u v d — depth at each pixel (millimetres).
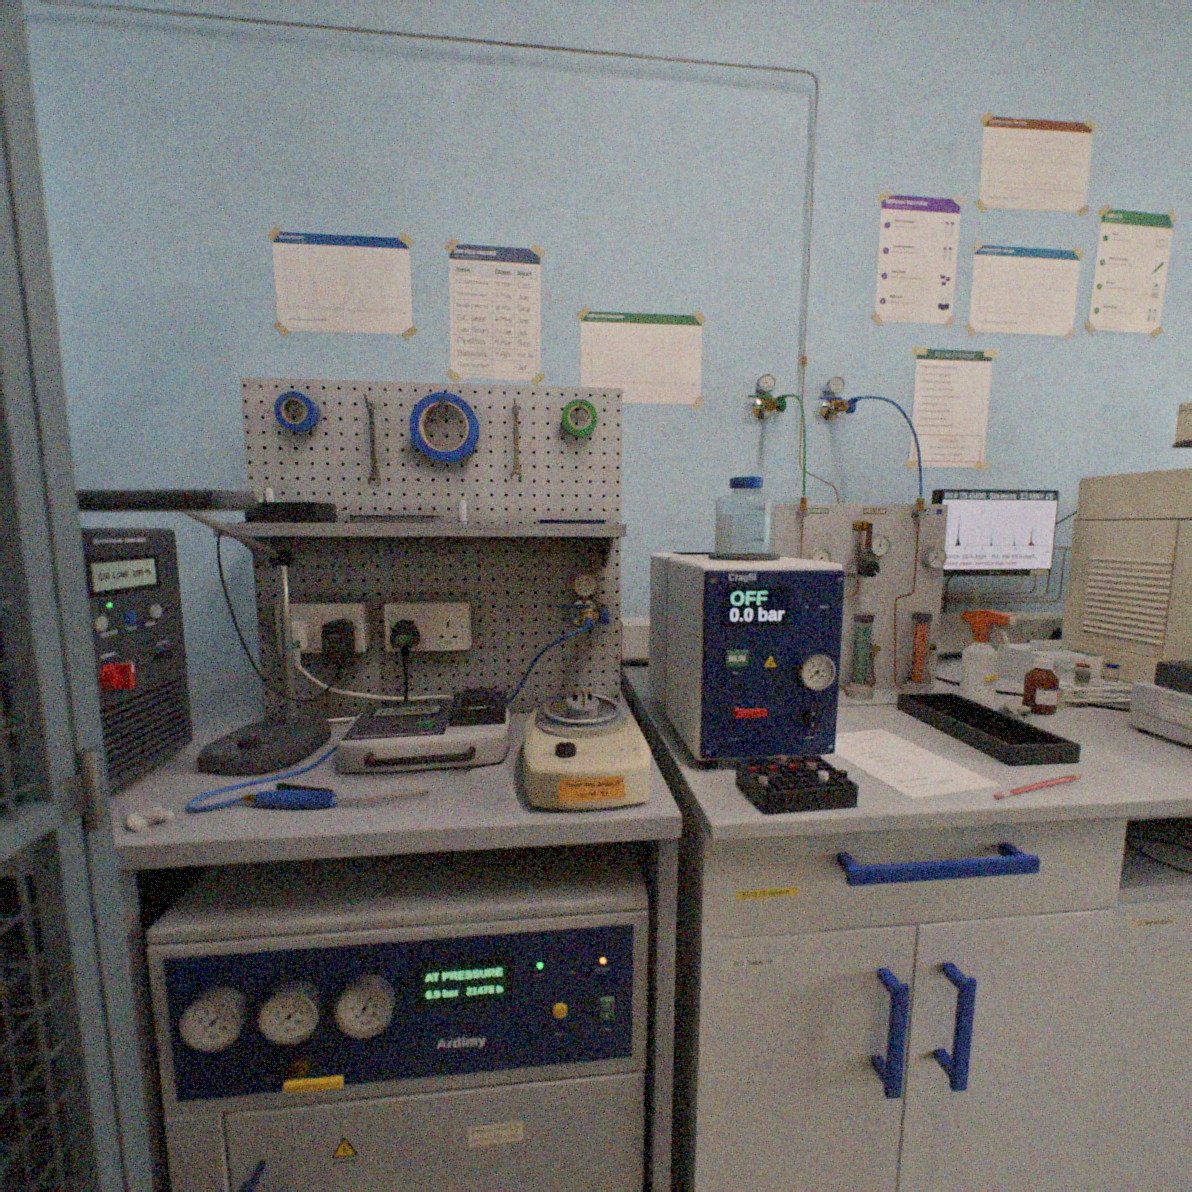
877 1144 745
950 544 1211
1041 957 736
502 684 992
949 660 1413
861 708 1034
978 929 721
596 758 668
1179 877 809
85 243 1145
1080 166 1343
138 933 640
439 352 1242
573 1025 684
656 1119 704
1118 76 1328
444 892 684
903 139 1293
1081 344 1399
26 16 1088
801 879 685
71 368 1169
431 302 1228
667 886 667
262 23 1107
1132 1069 826
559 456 954
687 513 1344
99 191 1136
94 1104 512
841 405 1282
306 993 627
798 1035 711
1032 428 1412
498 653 984
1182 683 860
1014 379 1391
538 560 972
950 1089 747
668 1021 689
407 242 1207
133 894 633
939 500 1199
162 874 755
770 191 1275
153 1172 661
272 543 922
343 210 1187
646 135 1233
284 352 1208
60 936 487
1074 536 1253
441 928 654
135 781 730
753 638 736
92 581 644
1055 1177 784
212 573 1247
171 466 1212
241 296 1187
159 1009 629
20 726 456
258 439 901
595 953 675
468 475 942
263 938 634
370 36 1154
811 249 1300
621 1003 687
